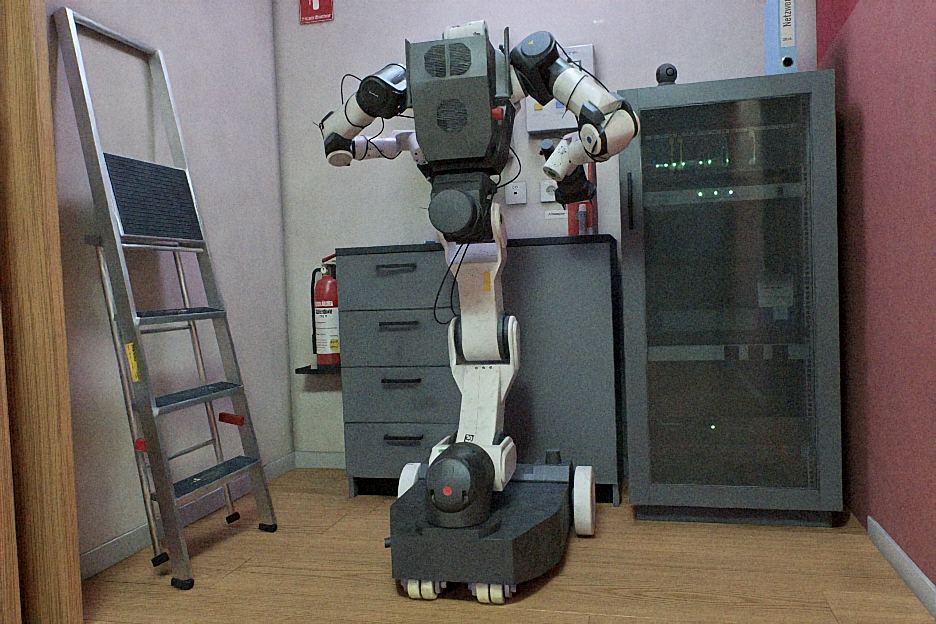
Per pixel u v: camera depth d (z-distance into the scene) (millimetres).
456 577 1733
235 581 1958
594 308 2428
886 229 1889
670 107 2190
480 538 1717
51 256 1575
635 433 2257
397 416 2610
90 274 2063
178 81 2472
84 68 2064
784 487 2167
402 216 3011
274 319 3047
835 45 2352
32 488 1601
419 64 1854
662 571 1912
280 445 3066
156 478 1925
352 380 2644
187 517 2444
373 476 2643
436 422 2577
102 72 2131
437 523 1749
